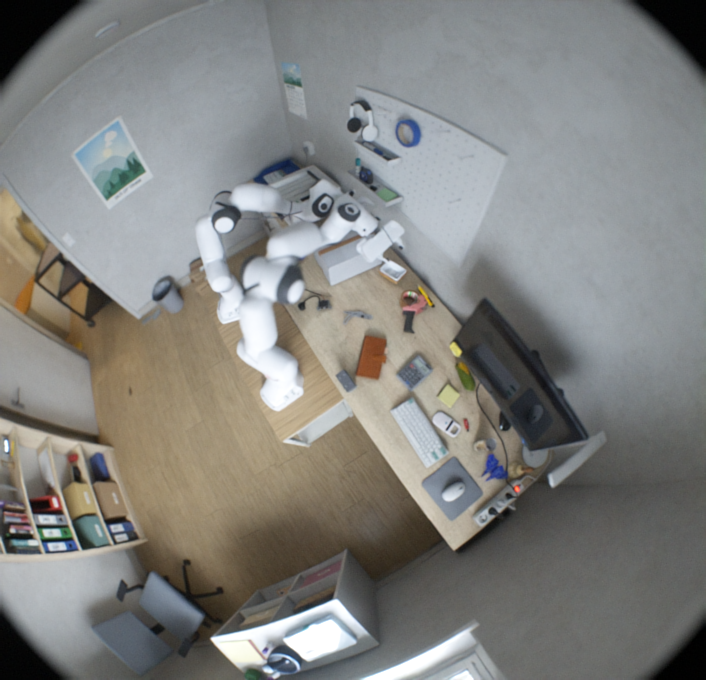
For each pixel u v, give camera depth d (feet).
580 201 1.612
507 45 1.036
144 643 1.921
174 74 2.755
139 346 7.026
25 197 2.066
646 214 1.094
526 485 3.349
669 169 0.685
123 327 7.323
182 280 7.606
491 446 3.229
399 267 4.629
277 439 6.031
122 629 1.862
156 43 1.799
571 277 2.148
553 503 3.445
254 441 6.011
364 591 3.806
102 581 2.823
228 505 5.409
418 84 2.114
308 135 5.008
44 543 1.679
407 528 5.208
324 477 5.700
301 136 5.304
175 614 3.034
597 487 2.787
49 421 3.954
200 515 5.269
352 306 4.527
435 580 3.649
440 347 4.223
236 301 4.465
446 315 4.431
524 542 3.077
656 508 1.384
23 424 3.091
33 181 2.024
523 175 1.972
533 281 2.652
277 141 5.818
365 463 5.805
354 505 5.450
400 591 3.884
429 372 4.014
